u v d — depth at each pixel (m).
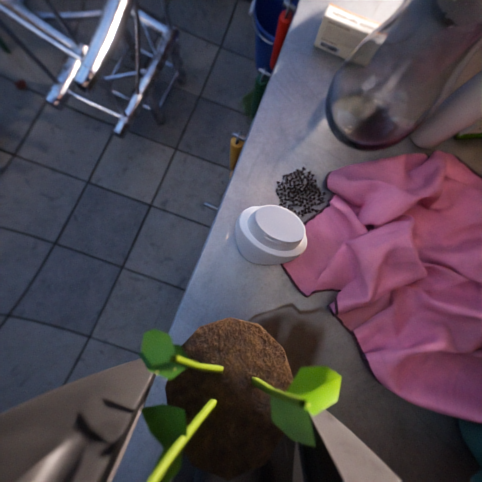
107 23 0.823
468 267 0.351
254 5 1.170
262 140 0.401
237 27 1.440
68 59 1.058
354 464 0.076
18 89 1.298
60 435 0.060
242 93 1.379
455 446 0.348
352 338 0.360
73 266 1.179
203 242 1.233
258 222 0.205
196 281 0.359
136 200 1.251
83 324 1.142
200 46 1.408
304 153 0.402
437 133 0.382
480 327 0.340
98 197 1.238
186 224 1.242
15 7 1.072
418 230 0.390
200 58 1.396
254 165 0.393
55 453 0.057
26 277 1.162
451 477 0.343
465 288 0.370
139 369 0.087
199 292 0.357
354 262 0.363
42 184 1.233
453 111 0.355
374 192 0.362
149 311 1.166
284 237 0.205
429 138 0.394
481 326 0.340
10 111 1.280
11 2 1.072
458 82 0.435
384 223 0.348
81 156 1.267
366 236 0.344
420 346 0.327
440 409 0.328
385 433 0.344
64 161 1.258
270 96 0.415
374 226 0.364
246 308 0.357
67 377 1.112
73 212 1.220
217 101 1.362
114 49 0.843
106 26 0.822
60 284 1.164
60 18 0.998
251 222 0.218
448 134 0.380
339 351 0.356
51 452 0.057
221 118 1.346
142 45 1.385
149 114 1.326
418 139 0.405
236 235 0.270
